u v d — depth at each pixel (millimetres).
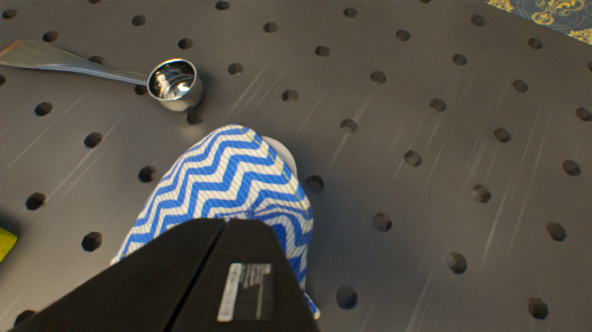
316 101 229
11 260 181
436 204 199
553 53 252
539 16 260
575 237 193
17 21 254
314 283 179
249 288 69
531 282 182
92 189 199
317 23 259
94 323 59
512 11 268
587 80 242
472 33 259
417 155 216
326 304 175
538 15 260
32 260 181
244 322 60
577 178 209
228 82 234
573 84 240
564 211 199
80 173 203
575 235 193
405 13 266
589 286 181
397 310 174
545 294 179
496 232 193
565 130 223
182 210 146
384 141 217
